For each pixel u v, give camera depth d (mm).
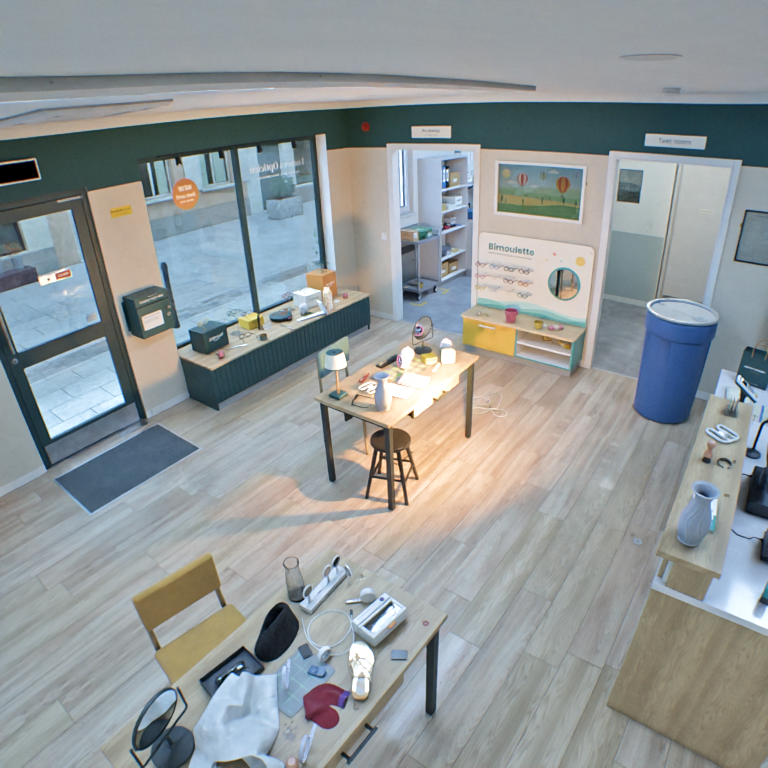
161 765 1541
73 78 1192
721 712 1956
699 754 2122
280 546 3452
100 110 2263
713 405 2701
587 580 3062
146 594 2107
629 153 4331
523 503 3712
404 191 7455
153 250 4556
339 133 5978
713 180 5907
